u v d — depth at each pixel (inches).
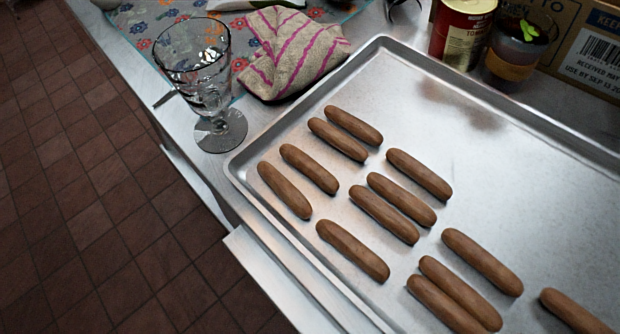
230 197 16.47
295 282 14.22
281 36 21.07
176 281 44.69
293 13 23.64
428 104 19.26
